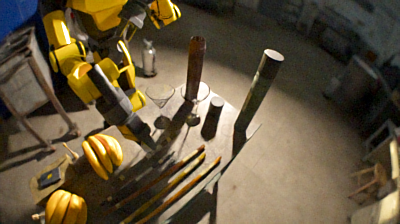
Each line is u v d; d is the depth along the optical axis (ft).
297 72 8.638
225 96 6.587
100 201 1.499
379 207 1.785
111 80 1.249
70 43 1.574
